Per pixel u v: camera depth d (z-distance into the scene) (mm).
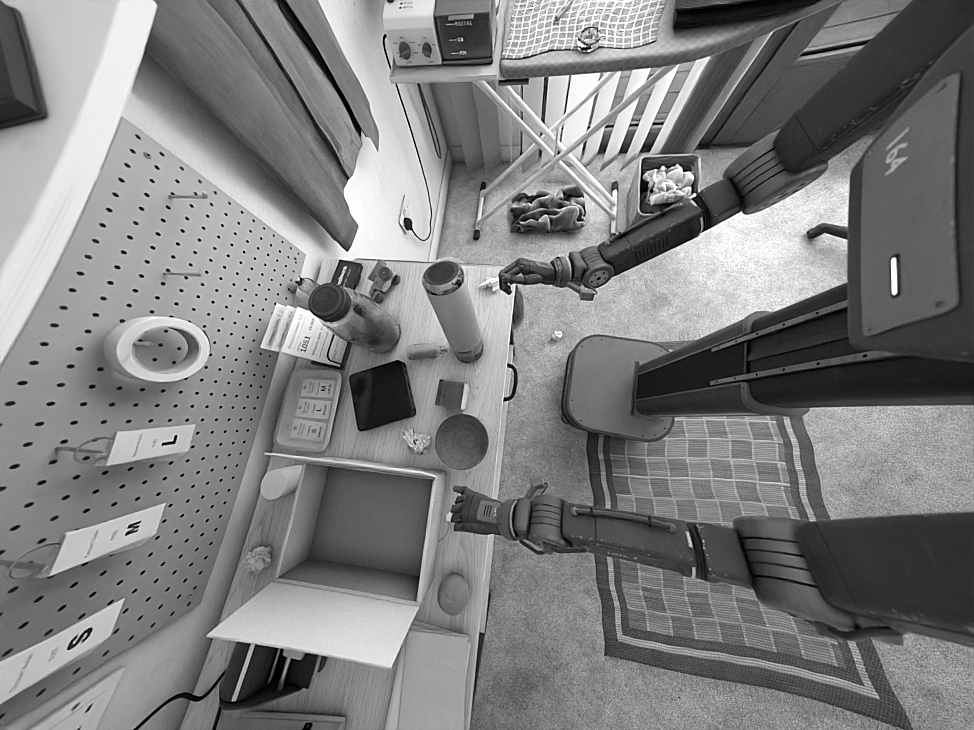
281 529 692
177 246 515
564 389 1433
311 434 729
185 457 556
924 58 322
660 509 1368
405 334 763
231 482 644
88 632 446
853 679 1197
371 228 1105
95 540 433
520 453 1497
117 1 303
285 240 716
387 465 674
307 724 578
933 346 227
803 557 337
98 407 448
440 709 564
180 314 525
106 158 440
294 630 488
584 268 588
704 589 1289
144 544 520
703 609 1276
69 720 495
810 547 315
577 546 462
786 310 581
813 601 319
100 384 447
